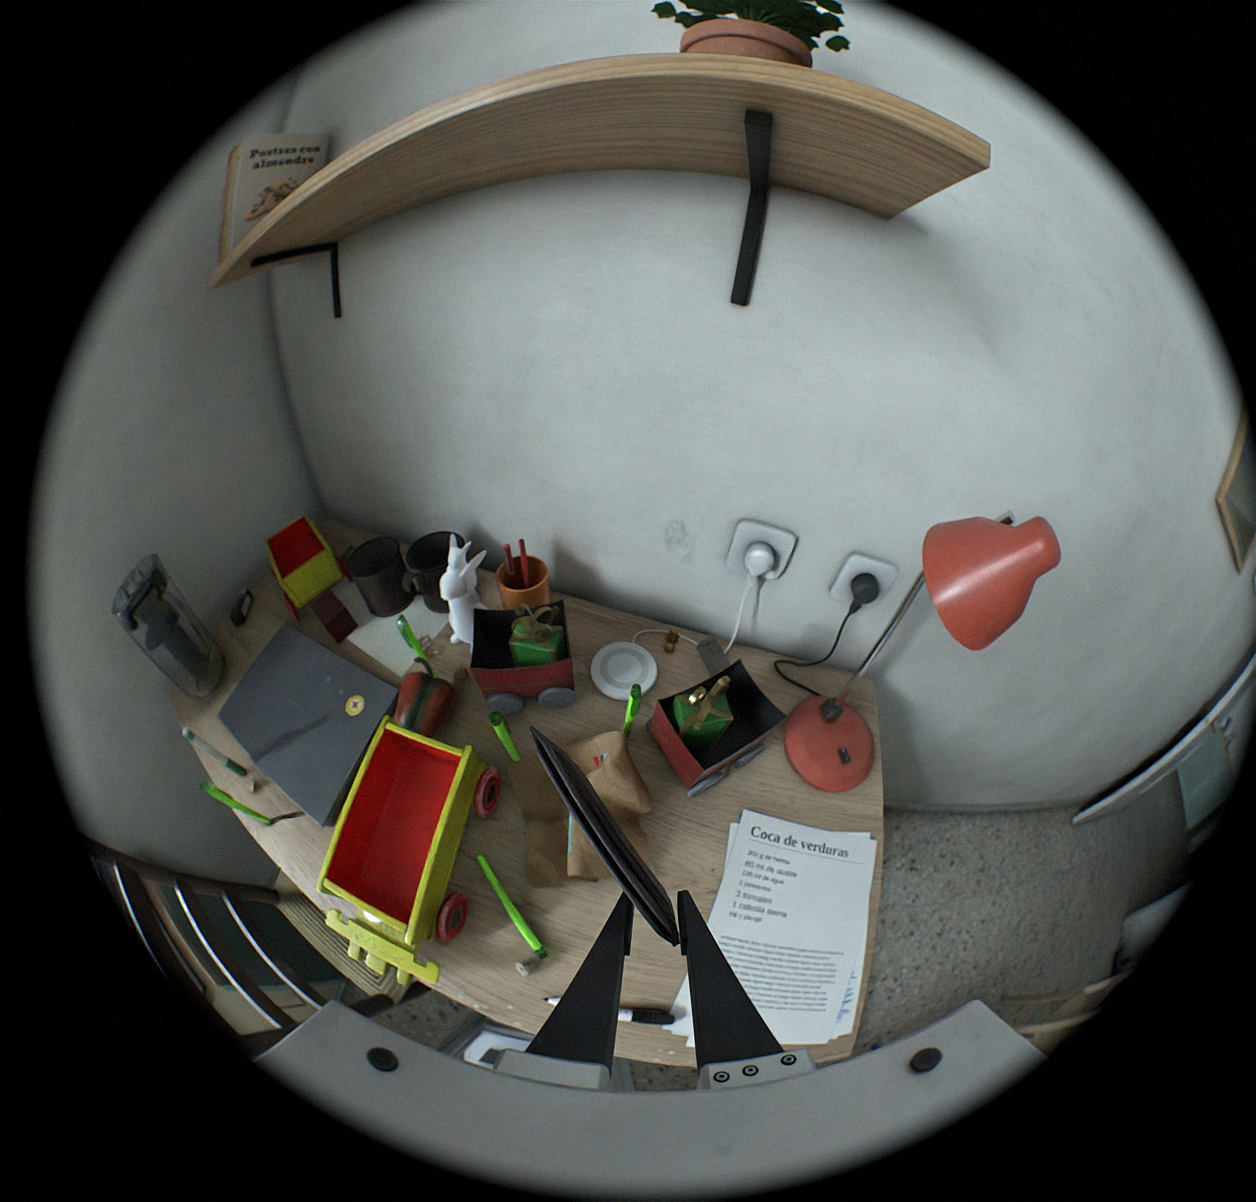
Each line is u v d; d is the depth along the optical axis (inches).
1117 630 12.58
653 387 14.95
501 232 10.93
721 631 24.08
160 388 6.70
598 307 12.97
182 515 12.27
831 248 8.99
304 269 11.73
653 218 9.88
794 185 7.37
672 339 13.31
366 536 26.71
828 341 11.57
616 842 4.76
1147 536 8.10
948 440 12.19
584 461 18.39
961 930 23.23
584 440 17.57
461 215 10.28
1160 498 6.35
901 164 3.46
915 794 35.83
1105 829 24.16
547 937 10.34
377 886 8.91
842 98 1.97
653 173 8.45
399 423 19.40
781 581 20.07
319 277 12.33
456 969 8.20
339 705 15.16
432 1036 13.06
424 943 8.69
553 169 8.18
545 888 12.02
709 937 3.41
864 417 13.08
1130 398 5.38
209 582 16.03
